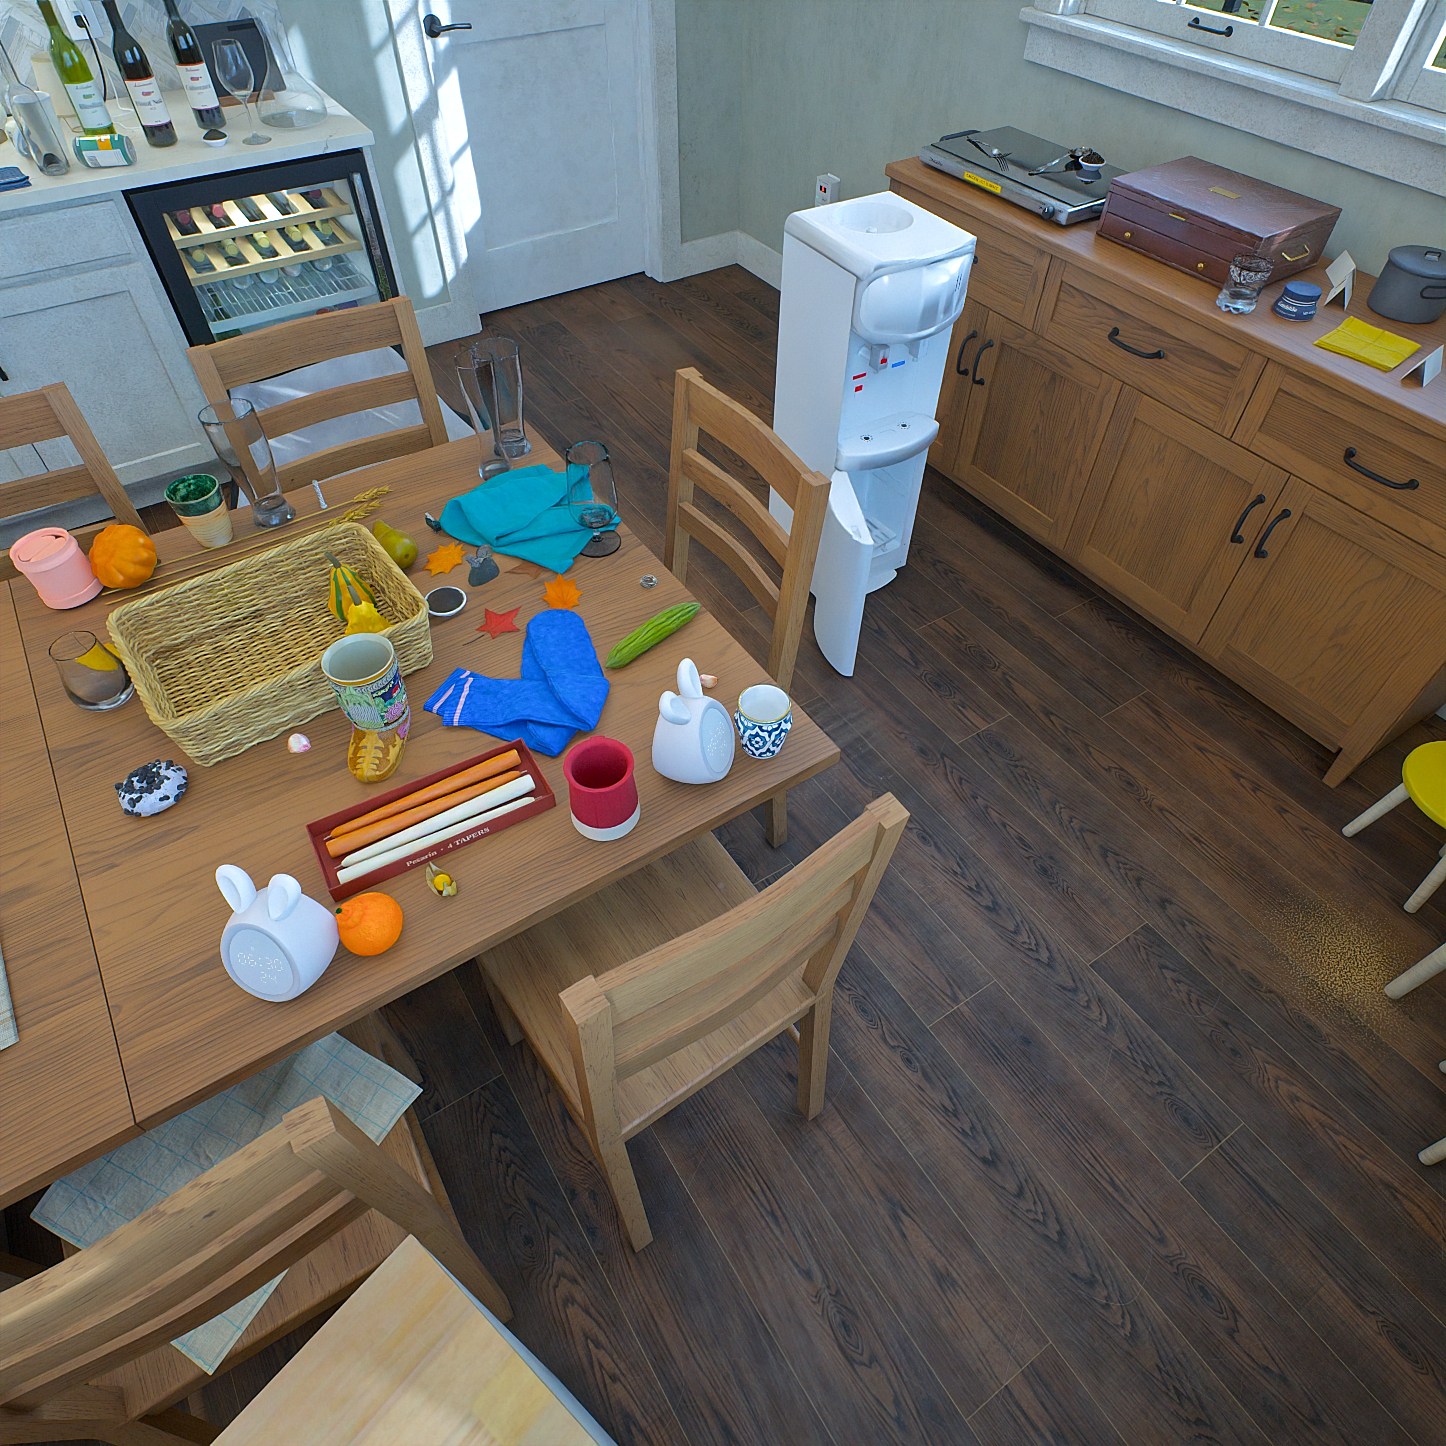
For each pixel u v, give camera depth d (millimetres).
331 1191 886
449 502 1575
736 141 3773
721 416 1548
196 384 2662
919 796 2180
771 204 3780
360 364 2617
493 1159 1640
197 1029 1010
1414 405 1713
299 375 2544
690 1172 1630
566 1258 1540
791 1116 1695
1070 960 1906
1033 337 2367
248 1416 652
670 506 1772
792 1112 1699
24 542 1425
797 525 1436
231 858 1155
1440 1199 1614
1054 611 2615
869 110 3142
